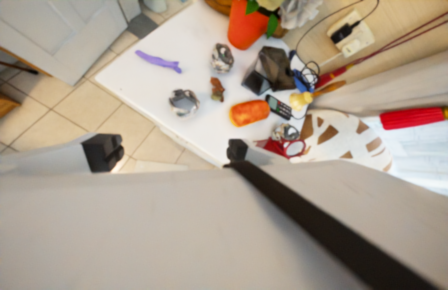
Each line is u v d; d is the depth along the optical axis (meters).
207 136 0.301
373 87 0.412
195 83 0.309
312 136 0.513
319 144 0.505
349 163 0.055
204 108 0.309
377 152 0.470
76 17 0.673
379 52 0.382
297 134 0.346
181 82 0.296
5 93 0.702
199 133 0.295
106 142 0.052
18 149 0.693
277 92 0.415
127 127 0.948
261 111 0.304
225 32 0.371
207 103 0.314
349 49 0.404
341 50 0.435
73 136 0.810
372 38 0.365
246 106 0.294
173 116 0.278
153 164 0.970
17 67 0.680
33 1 0.504
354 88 0.465
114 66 0.246
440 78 0.296
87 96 0.873
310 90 0.467
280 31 0.431
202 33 0.339
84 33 0.753
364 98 0.462
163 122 0.269
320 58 0.524
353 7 0.354
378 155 0.475
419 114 0.356
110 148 0.055
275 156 0.067
